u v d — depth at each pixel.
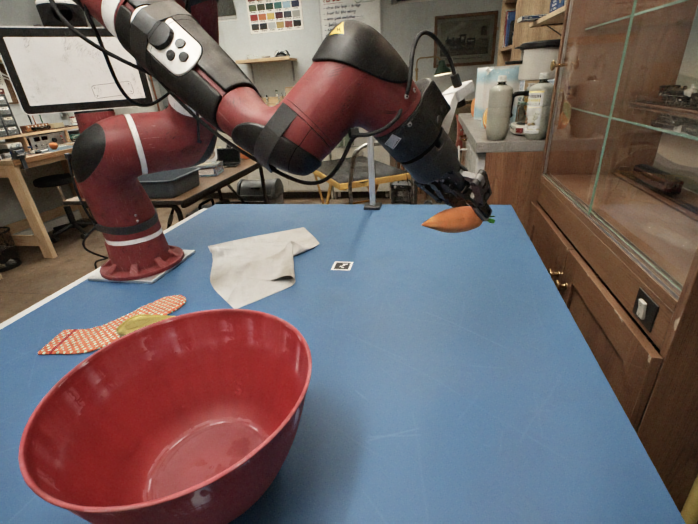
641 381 0.687
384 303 0.815
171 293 0.912
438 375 0.611
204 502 0.322
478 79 2.053
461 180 0.549
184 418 0.536
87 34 0.820
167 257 1.047
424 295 0.835
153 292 0.921
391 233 1.177
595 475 0.447
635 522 0.399
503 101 1.424
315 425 0.536
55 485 0.355
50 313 0.860
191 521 0.334
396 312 0.781
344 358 0.662
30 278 2.765
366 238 1.152
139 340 0.510
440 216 0.597
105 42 0.841
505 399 0.558
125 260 0.979
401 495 0.440
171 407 0.531
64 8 0.836
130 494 0.441
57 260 3.042
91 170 0.837
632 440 0.486
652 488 0.430
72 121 3.653
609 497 0.424
